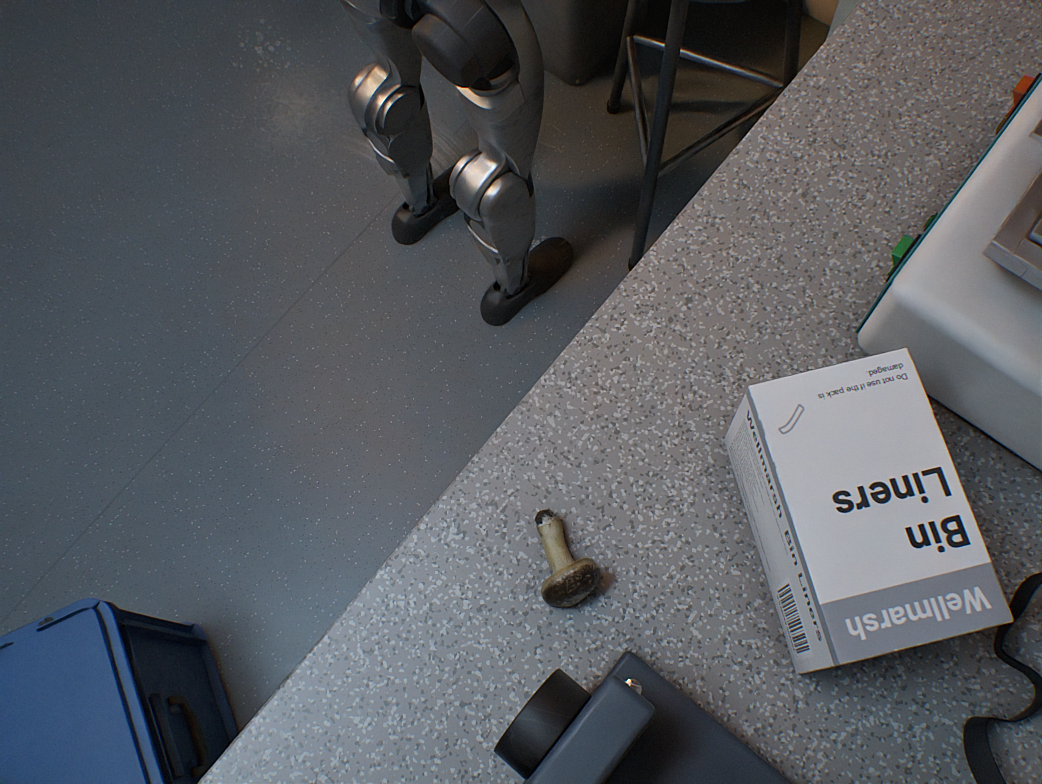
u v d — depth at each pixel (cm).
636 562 56.5
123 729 113.4
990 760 48.1
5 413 164.7
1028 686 52.1
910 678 52.9
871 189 63.2
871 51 66.9
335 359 161.9
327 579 149.4
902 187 63.1
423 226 165.8
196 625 147.5
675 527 57.0
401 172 148.2
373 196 172.1
